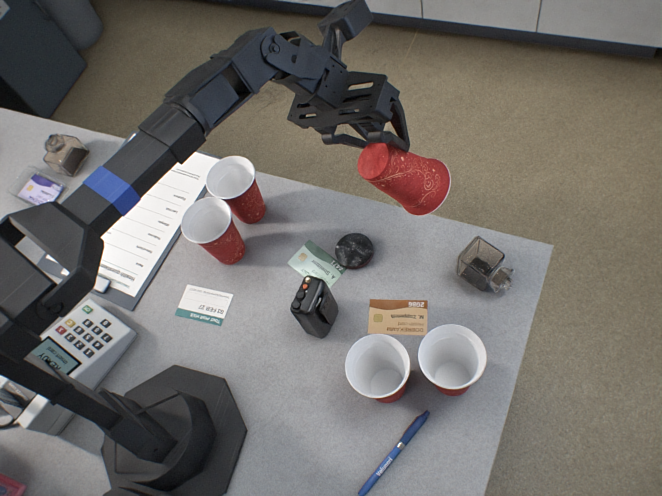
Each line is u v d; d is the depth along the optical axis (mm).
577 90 1818
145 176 479
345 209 915
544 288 1540
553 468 1336
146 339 880
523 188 1694
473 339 676
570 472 1325
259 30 532
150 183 488
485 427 721
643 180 1627
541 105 1819
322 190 942
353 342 809
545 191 1675
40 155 1119
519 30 1922
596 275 1528
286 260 894
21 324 419
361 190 1810
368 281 848
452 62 1979
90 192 473
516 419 1402
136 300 913
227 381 820
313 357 811
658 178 1621
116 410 630
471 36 2017
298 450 755
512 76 1897
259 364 822
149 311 902
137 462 708
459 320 792
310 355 813
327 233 901
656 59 1811
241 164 881
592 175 1668
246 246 921
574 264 1554
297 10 2256
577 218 1615
